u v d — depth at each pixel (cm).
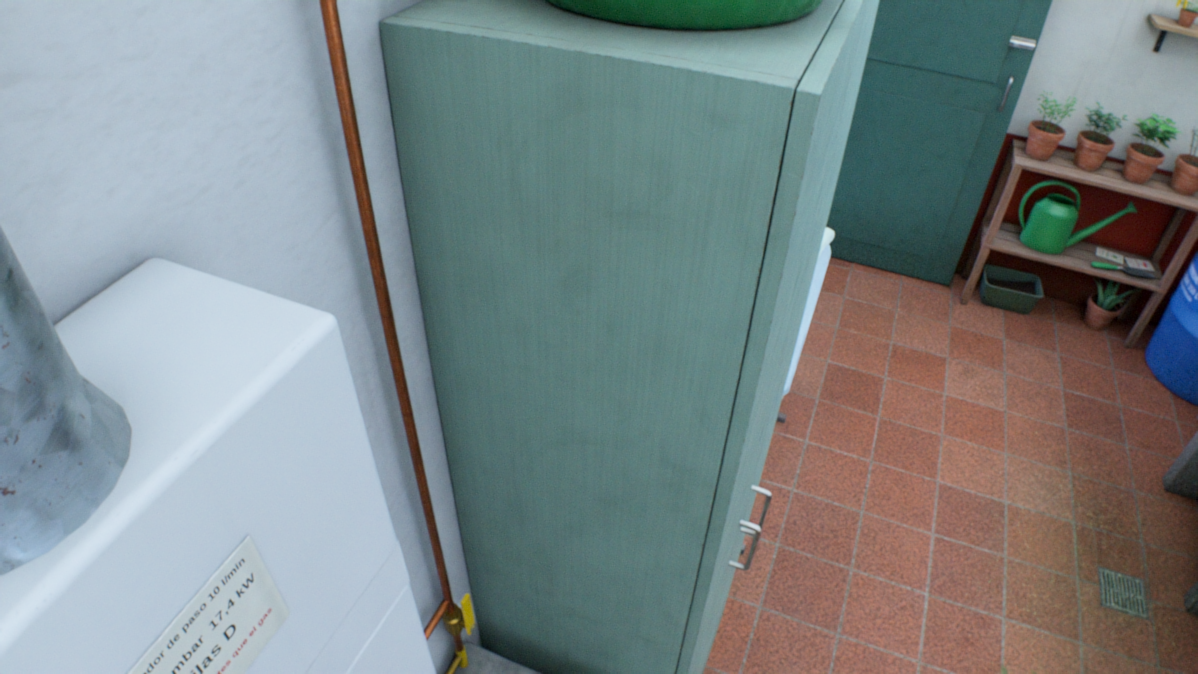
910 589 235.7
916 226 352.9
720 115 54.3
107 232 43.1
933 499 263.9
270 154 54.3
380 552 54.0
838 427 290.9
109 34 39.4
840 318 344.3
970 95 307.2
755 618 228.0
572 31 59.1
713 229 60.5
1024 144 319.3
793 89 51.0
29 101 36.2
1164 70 280.7
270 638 43.2
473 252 73.0
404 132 67.2
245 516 38.6
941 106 314.7
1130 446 284.2
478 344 81.1
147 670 33.9
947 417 295.9
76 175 40.1
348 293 68.3
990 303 352.3
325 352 41.6
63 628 28.8
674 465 80.2
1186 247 293.5
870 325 340.7
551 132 61.0
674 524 86.6
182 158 46.9
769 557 245.0
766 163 55.1
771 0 58.3
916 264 365.2
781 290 64.5
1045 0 273.2
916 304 354.1
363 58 61.0
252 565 39.9
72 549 29.3
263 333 40.3
